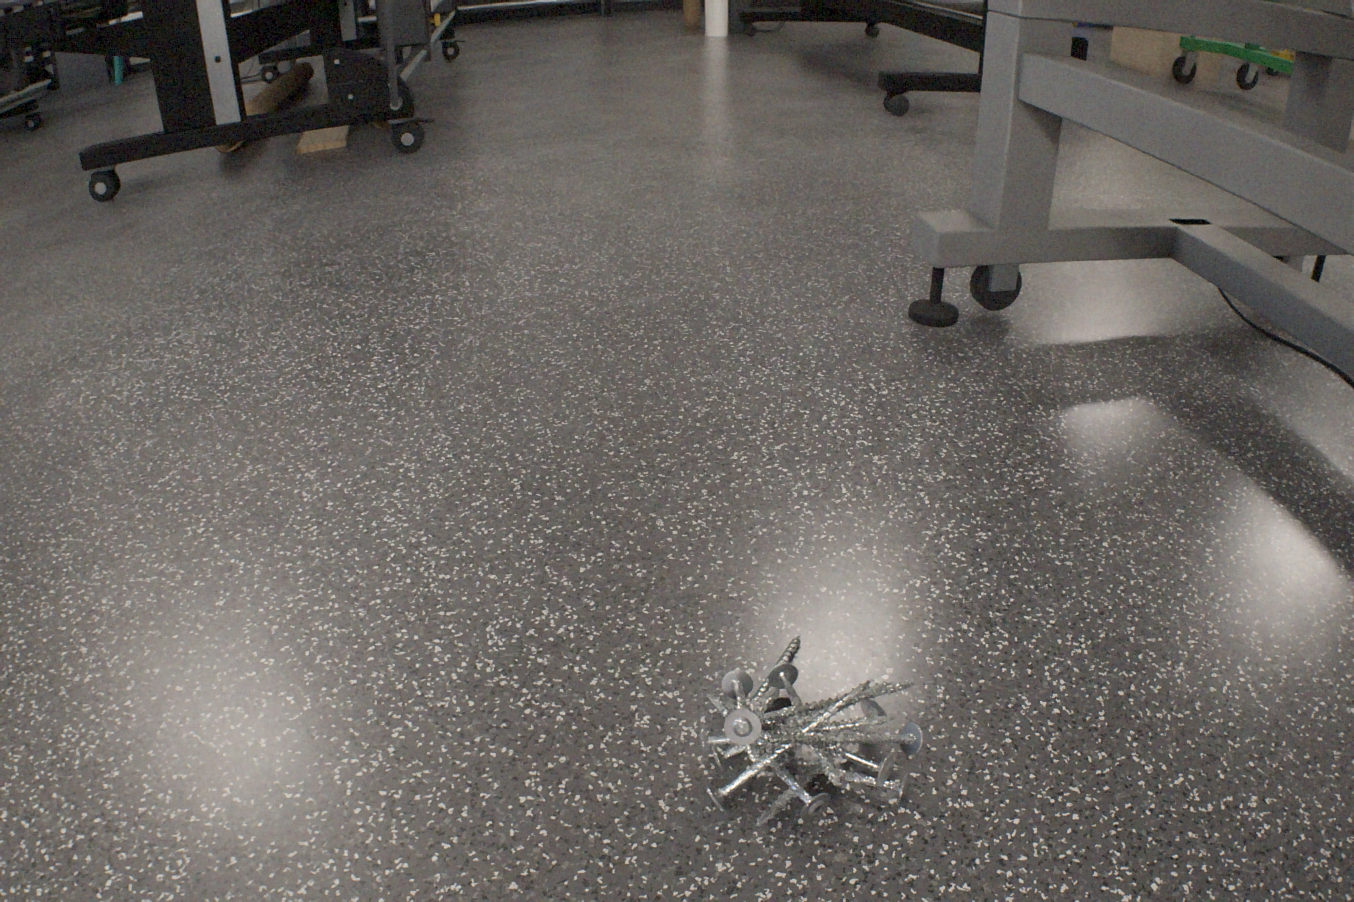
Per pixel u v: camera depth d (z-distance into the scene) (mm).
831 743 571
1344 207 534
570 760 563
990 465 849
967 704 594
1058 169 1846
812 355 1055
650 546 755
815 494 815
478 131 2197
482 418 942
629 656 645
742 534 767
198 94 1820
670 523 782
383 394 994
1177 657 617
